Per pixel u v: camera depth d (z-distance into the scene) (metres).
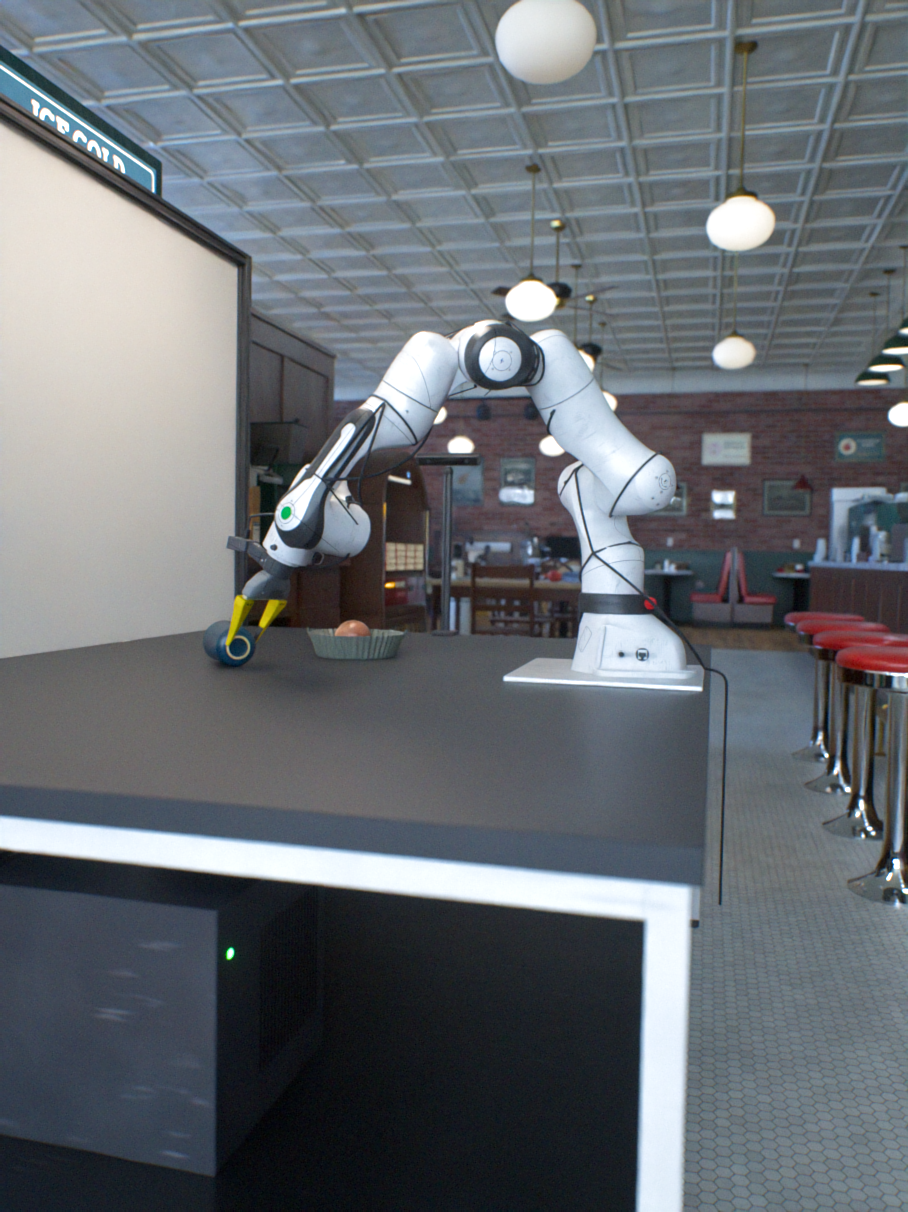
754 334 11.647
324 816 0.801
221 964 1.085
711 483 14.256
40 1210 1.024
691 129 6.133
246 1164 1.108
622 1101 1.250
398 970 1.631
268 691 1.488
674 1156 0.748
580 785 0.914
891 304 10.193
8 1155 1.116
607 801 0.856
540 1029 1.437
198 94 5.740
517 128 6.151
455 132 6.241
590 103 5.771
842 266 8.895
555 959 1.687
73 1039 1.124
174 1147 1.095
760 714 5.884
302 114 5.999
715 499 14.234
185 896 1.113
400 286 9.840
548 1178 1.093
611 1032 1.432
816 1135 1.577
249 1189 1.064
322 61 5.362
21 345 1.891
